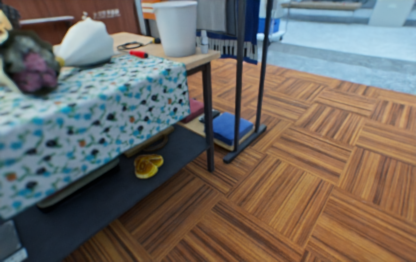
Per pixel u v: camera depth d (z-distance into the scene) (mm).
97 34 752
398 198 1128
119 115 663
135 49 1001
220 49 1402
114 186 969
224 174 1305
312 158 1394
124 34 1300
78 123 576
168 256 922
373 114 1809
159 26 821
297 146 1498
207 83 987
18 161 502
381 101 1989
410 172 1272
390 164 1329
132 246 961
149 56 897
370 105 1934
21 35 578
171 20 780
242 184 1237
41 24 2601
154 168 1014
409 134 1570
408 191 1162
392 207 1085
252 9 1155
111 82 676
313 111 1877
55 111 530
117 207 878
